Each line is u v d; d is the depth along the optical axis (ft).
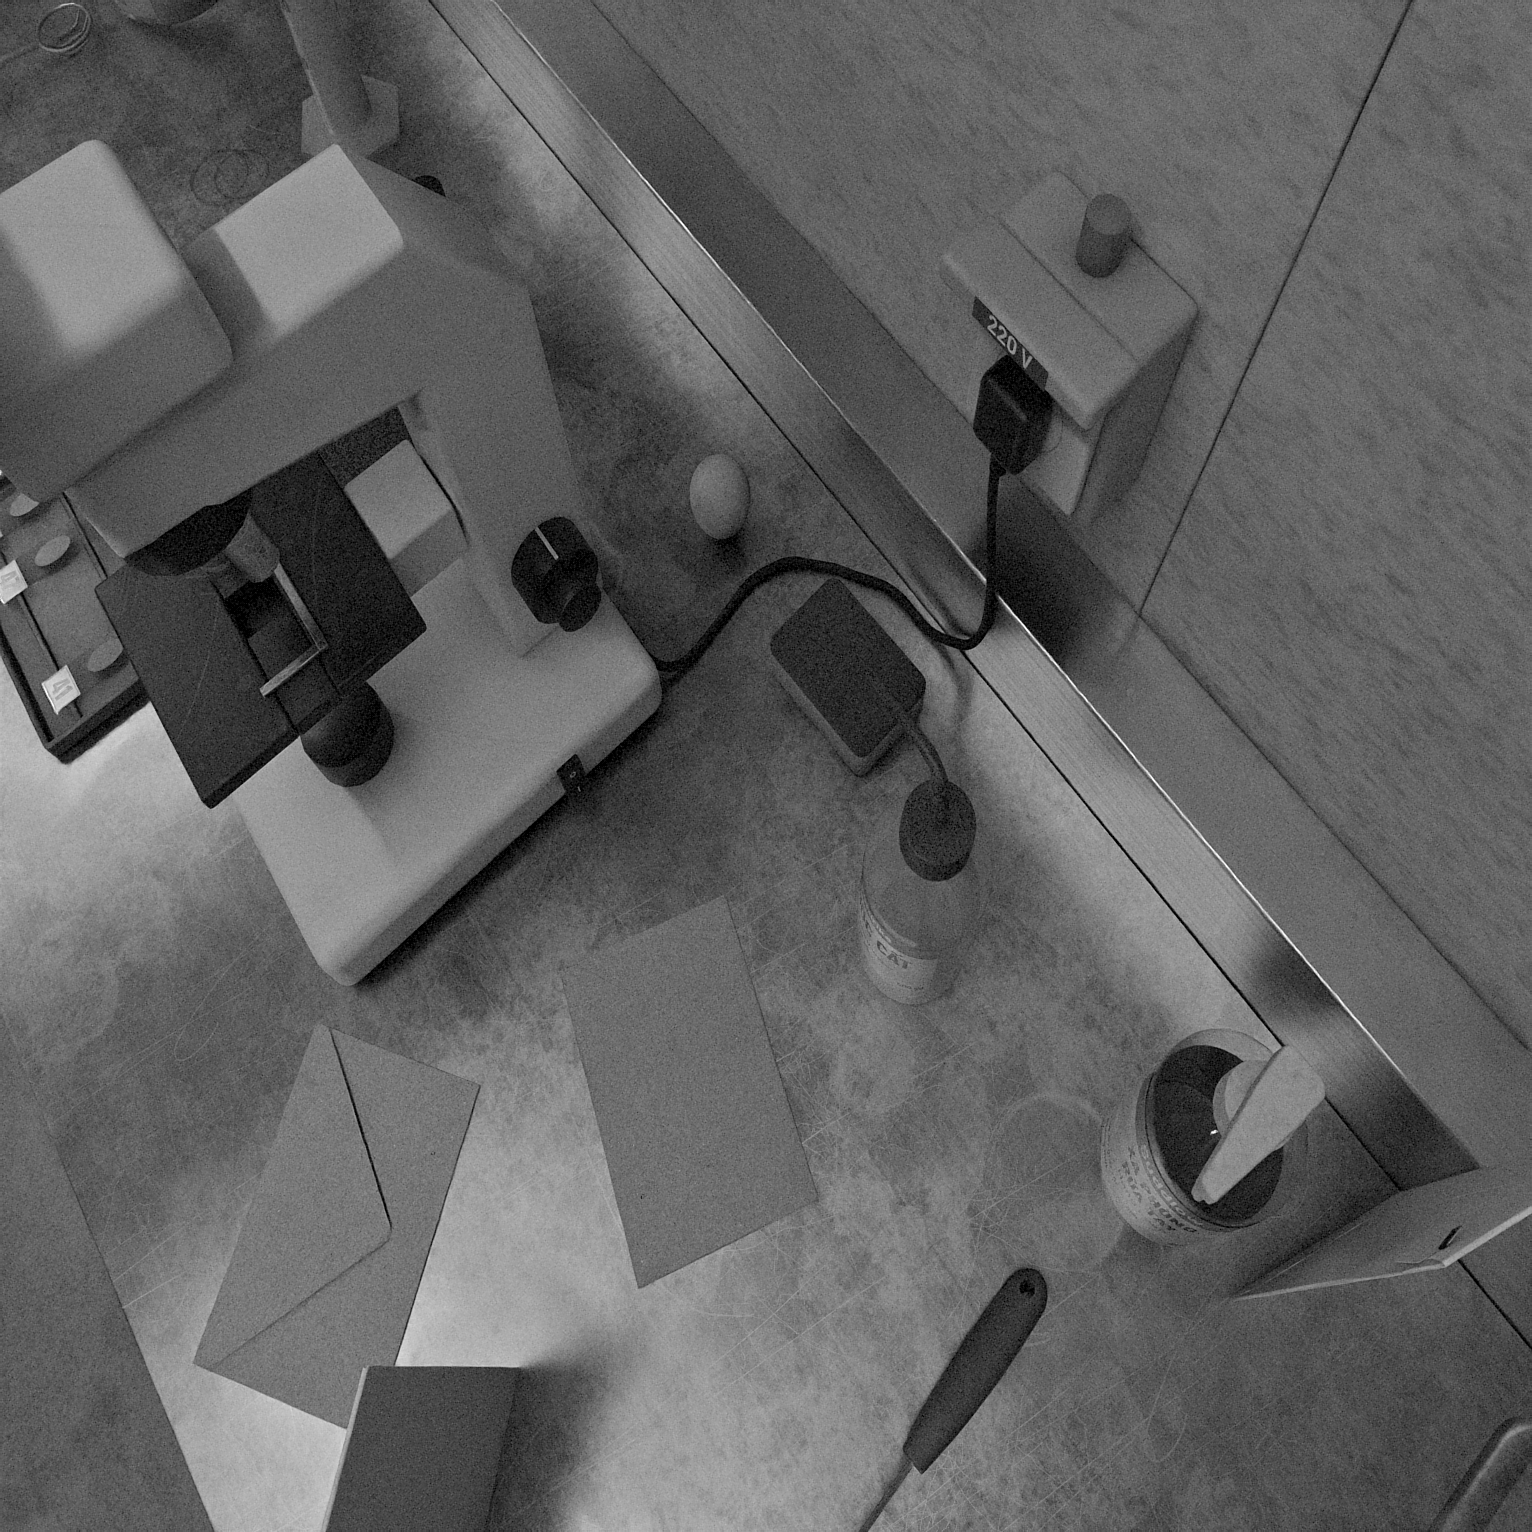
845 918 2.294
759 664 2.500
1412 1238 1.594
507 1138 2.155
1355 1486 1.924
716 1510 1.931
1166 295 1.698
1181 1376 1.988
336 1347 2.029
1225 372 1.729
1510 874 1.759
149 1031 2.241
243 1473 1.966
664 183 2.651
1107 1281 2.045
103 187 1.345
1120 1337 2.012
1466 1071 1.904
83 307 1.281
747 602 2.555
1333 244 1.463
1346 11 1.300
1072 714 2.225
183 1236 2.105
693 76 2.647
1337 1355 1.995
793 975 2.255
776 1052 2.202
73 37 3.242
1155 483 1.998
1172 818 2.105
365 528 1.908
